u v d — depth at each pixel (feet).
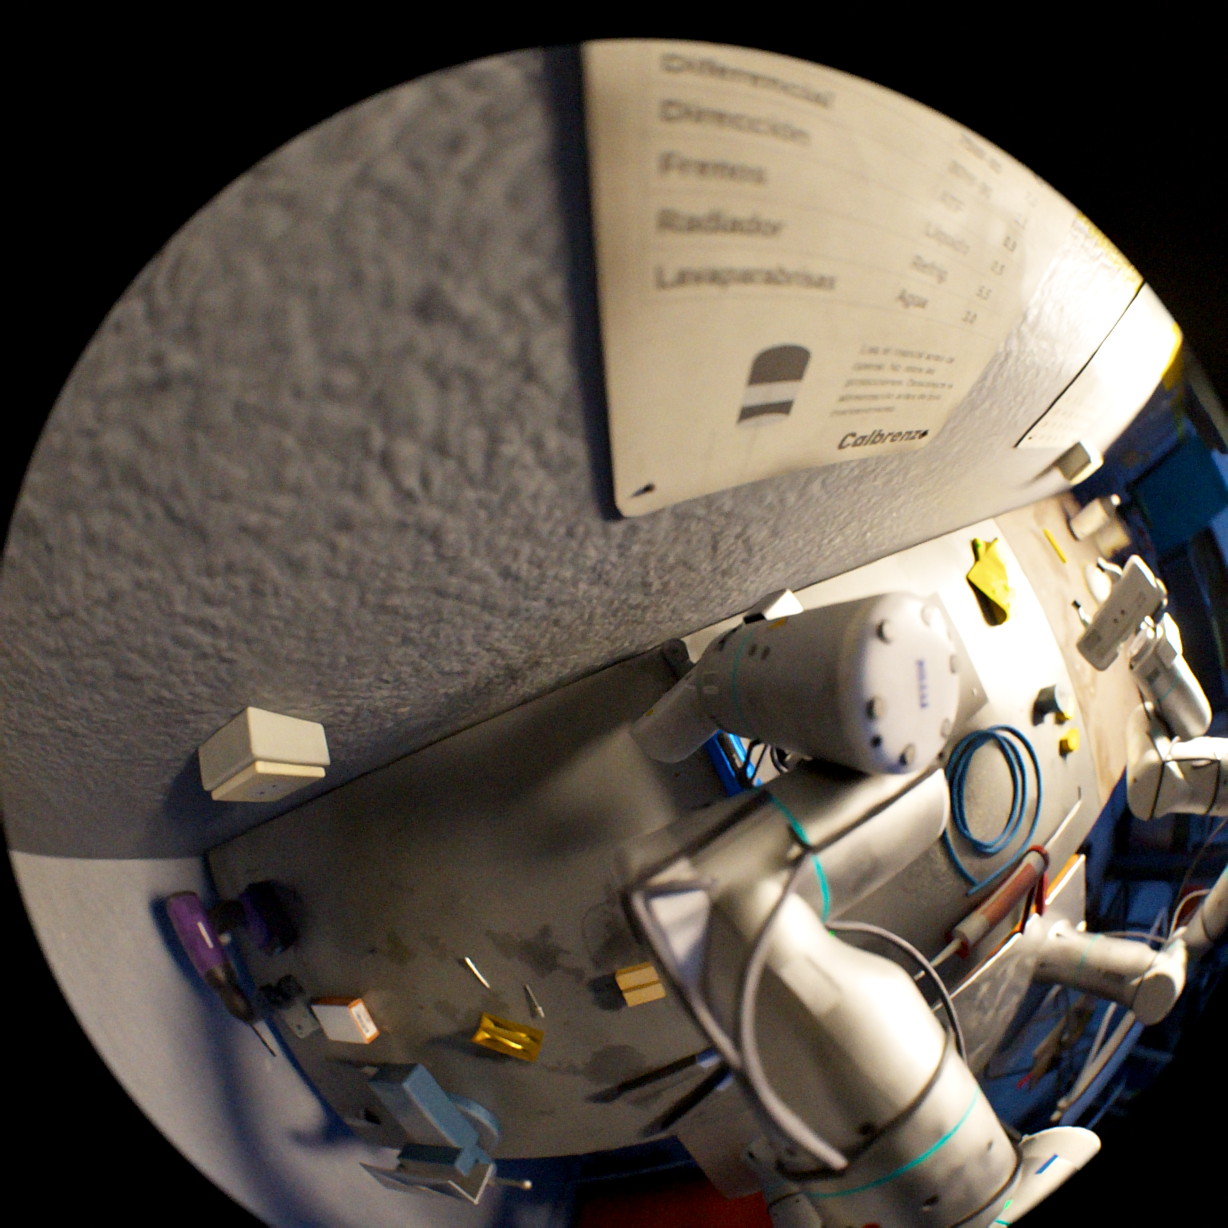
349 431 0.334
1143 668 0.804
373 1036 1.240
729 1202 1.563
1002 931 1.384
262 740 0.695
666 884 0.559
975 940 1.238
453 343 0.302
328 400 0.279
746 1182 1.081
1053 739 1.615
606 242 0.235
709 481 0.757
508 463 0.525
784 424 0.642
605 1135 1.192
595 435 0.543
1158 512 3.541
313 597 0.550
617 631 1.405
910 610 0.557
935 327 0.399
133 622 0.270
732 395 0.534
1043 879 1.333
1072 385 0.520
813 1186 0.212
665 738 1.228
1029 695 1.675
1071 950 1.113
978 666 1.710
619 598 1.158
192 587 0.338
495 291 0.261
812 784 0.700
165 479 0.184
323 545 0.469
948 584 1.811
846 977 0.428
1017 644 1.742
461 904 1.487
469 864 1.526
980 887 1.430
